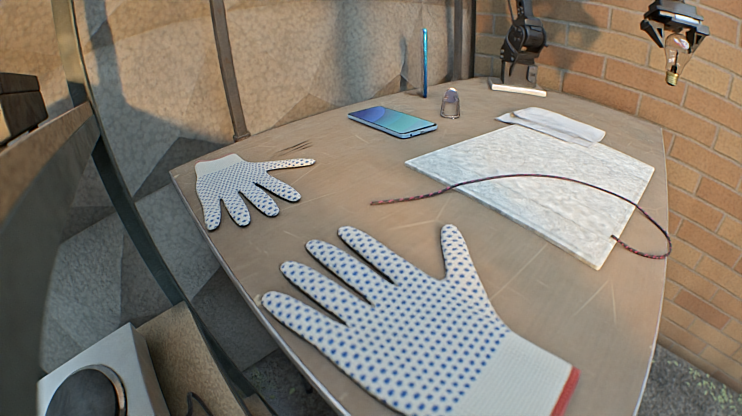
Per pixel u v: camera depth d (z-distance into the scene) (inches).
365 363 6.38
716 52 14.68
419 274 8.55
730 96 15.53
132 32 13.36
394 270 8.65
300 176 14.26
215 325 29.11
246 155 17.22
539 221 10.28
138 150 17.19
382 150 16.22
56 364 15.56
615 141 18.06
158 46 15.15
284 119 25.00
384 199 12.16
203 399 12.77
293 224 11.11
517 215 10.63
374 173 14.04
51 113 11.25
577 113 23.66
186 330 16.28
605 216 10.35
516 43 26.70
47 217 2.92
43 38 8.53
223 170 15.25
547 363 5.88
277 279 8.87
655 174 13.88
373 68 29.04
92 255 17.07
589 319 6.93
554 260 8.87
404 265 8.80
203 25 16.74
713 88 16.86
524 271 8.60
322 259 9.14
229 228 11.14
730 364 22.67
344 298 7.89
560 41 28.35
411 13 29.16
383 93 31.62
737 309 21.23
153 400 10.53
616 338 6.30
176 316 17.14
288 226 11.03
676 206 25.88
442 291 8.01
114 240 18.25
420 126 18.23
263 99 22.93
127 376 10.90
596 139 17.37
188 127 18.94
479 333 6.83
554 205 11.08
